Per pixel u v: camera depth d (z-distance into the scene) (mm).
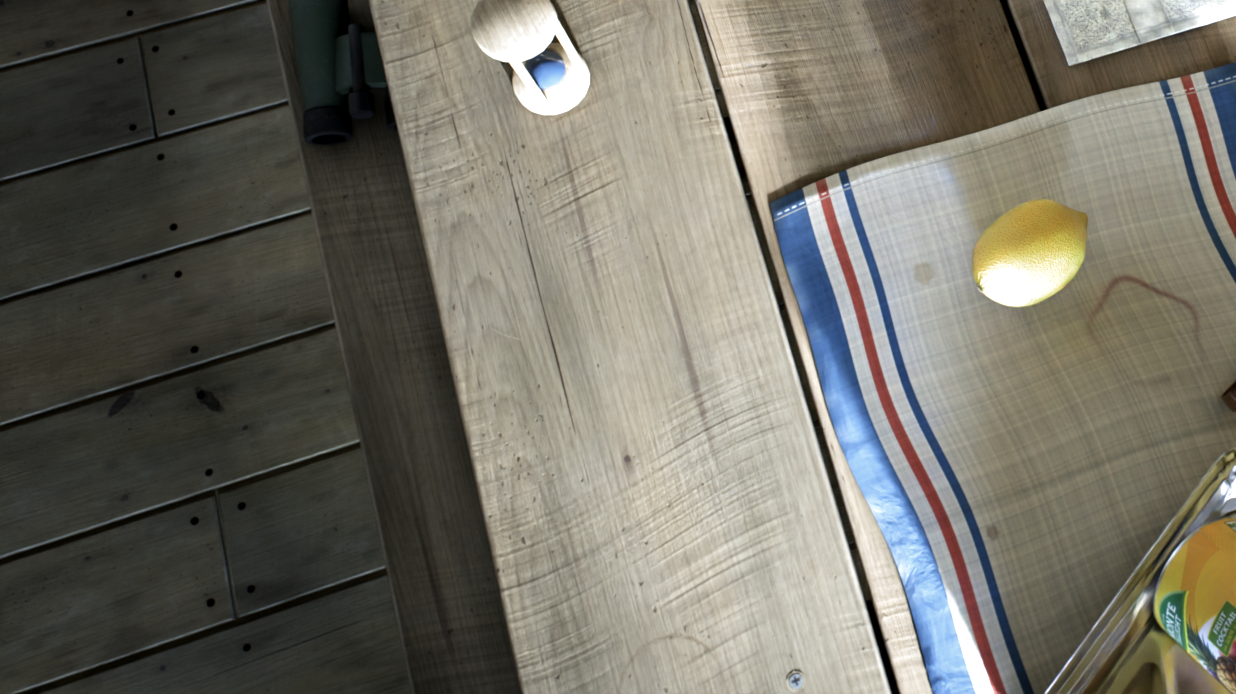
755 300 906
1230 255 934
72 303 1619
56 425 1575
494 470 862
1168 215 941
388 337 1187
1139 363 907
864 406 887
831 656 840
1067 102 963
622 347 891
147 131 1689
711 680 832
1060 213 886
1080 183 944
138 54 1719
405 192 1228
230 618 1523
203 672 1505
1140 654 846
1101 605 858
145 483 1561
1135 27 981
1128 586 806
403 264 1208
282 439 1585
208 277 1637
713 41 962
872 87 958
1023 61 993
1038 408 894
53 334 1606
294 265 1648
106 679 1497
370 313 1193
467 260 903
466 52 948
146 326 1615
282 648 1517
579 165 927
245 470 1572
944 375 897
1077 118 958
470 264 902
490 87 941
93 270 1632
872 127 949
